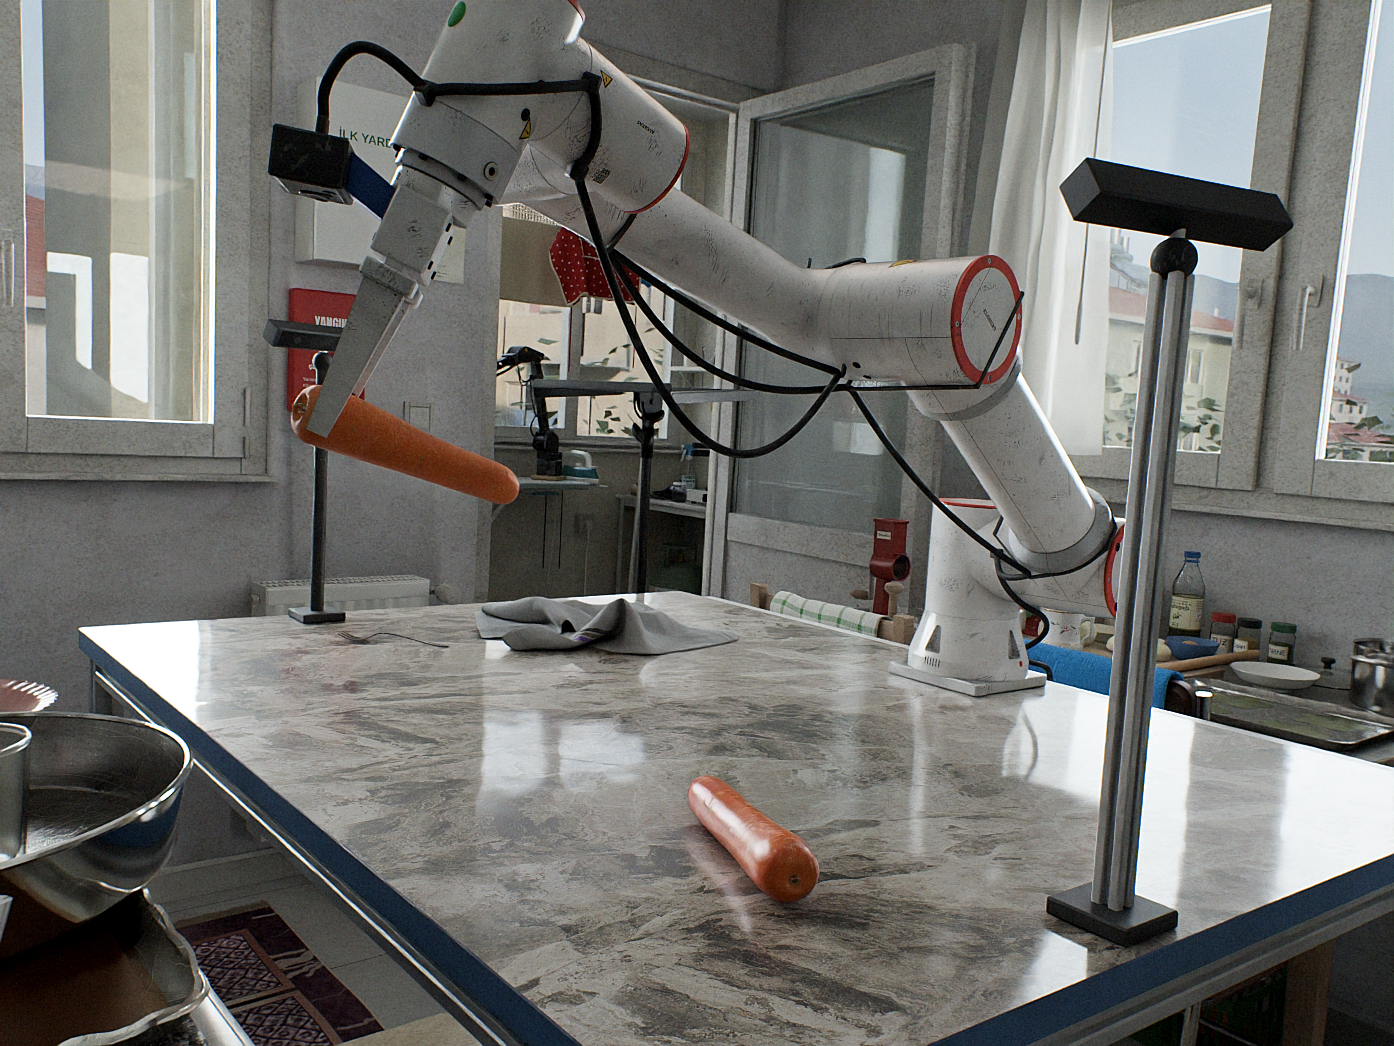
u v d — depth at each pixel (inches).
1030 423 46.70
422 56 115.72
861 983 26.69
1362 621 94.23
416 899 29.77
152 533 105.25
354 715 46.36
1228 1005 88.71
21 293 97.38
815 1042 24.07
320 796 36.93
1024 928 30.16
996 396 44.41
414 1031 72.51
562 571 216.99
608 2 127.99
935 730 49.10
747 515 140.89
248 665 53.74
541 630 60.62
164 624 61.84
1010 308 43.59
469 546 124.90
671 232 39.95
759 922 29.54
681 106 215.26
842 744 46.13
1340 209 95.34
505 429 206.15
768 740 46.08
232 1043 21.88
